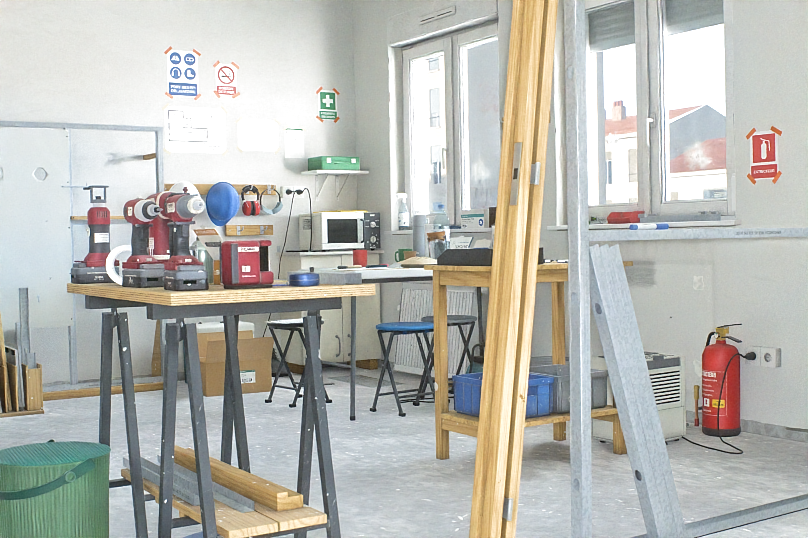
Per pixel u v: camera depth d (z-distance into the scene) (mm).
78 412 5510
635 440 2879
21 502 2617
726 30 4718
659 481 2932
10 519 2634
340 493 3653
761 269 4503
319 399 2585
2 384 5446
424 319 5727
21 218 5882
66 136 6011
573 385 2791
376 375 6817
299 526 2475
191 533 3175
